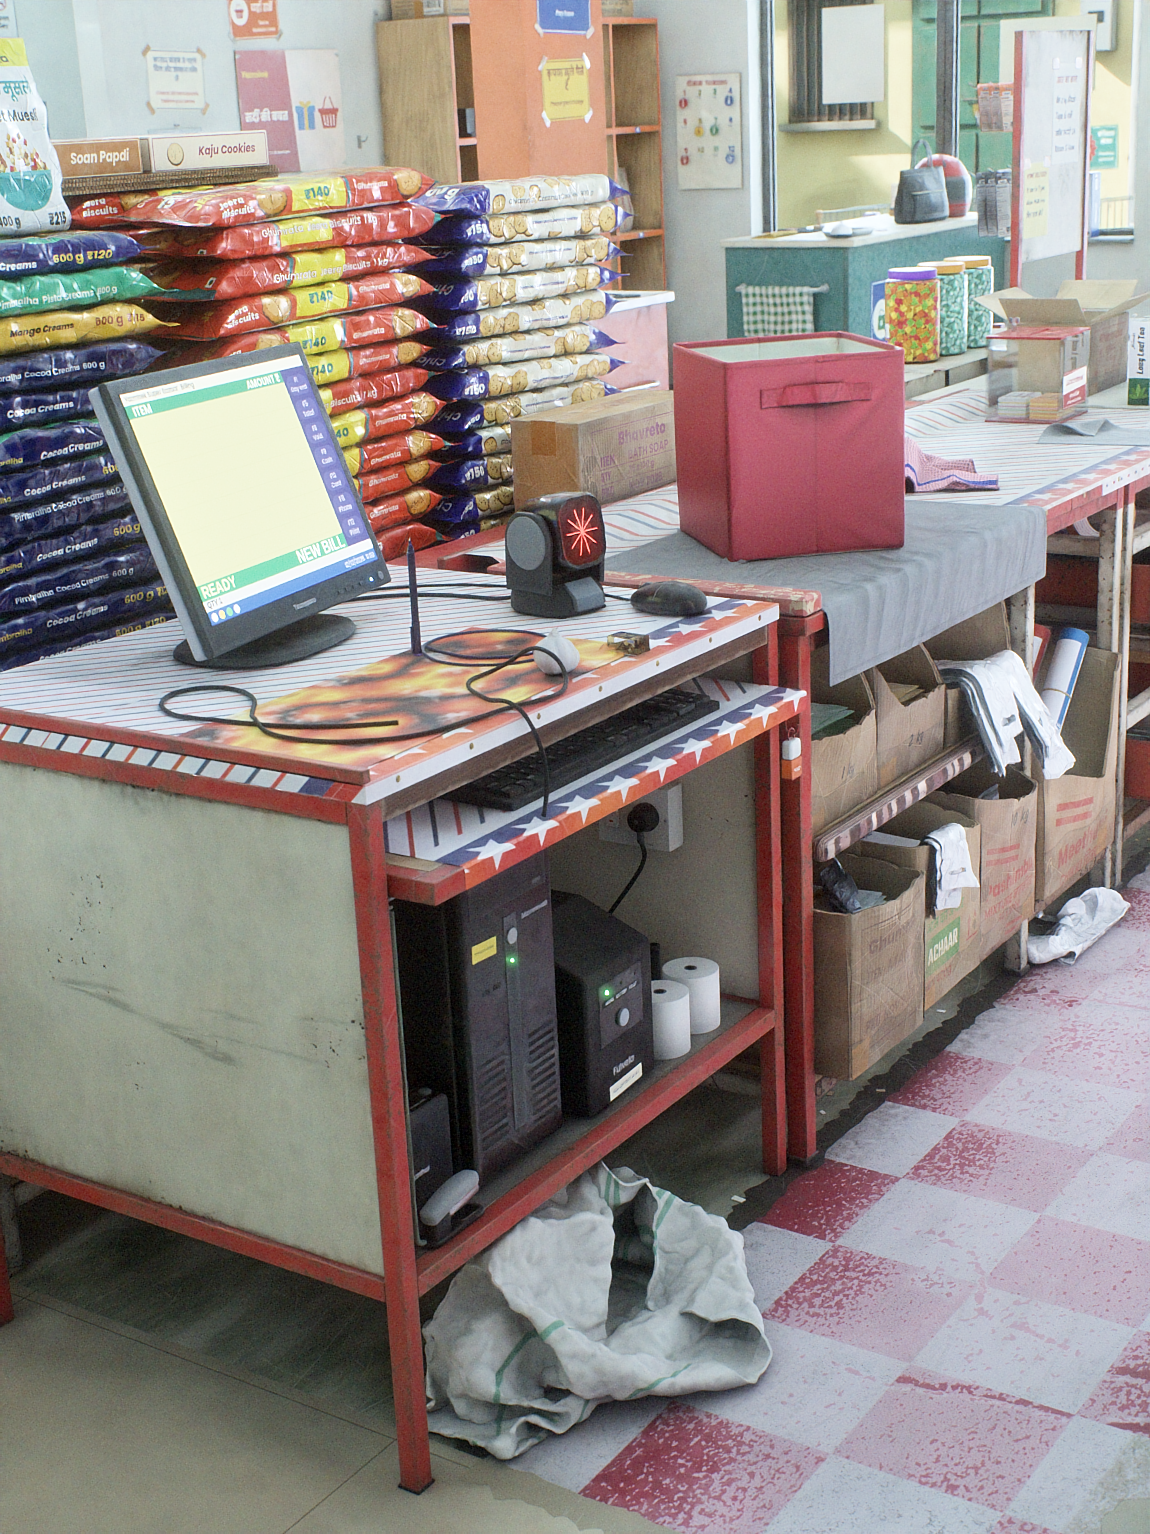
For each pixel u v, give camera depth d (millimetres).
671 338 10204
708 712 2595
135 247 2735
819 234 8274
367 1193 2222
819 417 2994
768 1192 2886
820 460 3013
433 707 2303
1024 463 3718
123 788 2261
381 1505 2280
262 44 8123
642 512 3317
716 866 2858
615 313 6201
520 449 3367
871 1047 2947
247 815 2167
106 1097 2421
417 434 3266
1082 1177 2888
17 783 2356
